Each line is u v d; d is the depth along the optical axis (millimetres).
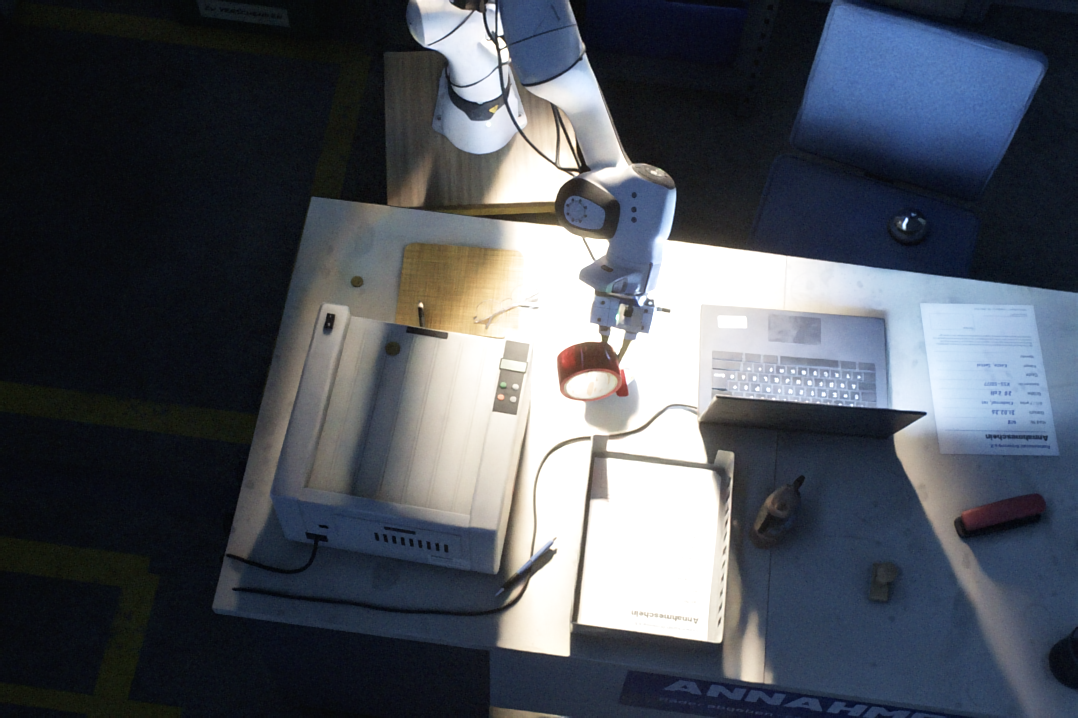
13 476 3177
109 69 3713
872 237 2989
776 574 2329
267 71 3725
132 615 3044
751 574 2328
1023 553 2358
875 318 2537
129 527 3135
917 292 2585
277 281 3434
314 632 2432
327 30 3794
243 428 3253
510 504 2344
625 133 3666
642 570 2317
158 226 3496
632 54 3625
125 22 3786
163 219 3506
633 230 2089
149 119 3643
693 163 3629
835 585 2323
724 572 2274
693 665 2255
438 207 2704
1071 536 2375
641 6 3465
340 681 2709
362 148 3621
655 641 2246
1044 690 2253
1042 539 2371
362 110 3676
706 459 2420
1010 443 2449
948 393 2490
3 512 3143
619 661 2255
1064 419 2475
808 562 2340
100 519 3142
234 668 2998
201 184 3556
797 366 2488
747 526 2366
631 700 2560
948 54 2715
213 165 3584
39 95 3668
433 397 2276
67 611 3044
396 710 2859
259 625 2438
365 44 3775
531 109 2810
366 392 2276
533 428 2437
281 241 3486
